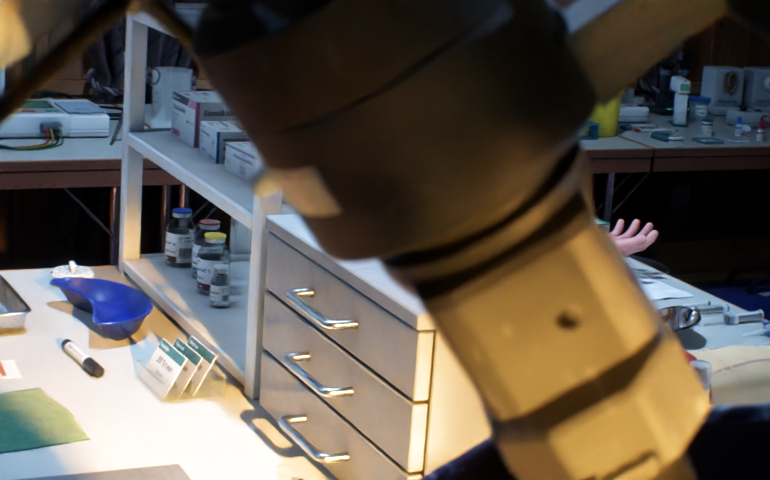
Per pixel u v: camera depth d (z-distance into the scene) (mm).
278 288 1944
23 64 4382
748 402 2038
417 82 373
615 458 393
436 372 1608
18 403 2000
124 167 2594
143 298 2383
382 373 1675
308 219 409
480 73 378
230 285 2511
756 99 4977
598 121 4339
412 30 370
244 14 378
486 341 398
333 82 373
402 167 381
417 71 372
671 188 5408
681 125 4631
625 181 4719
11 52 364
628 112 4608
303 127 383
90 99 4420
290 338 1914
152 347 2268
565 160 417
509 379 402
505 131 382
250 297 2064
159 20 423
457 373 1619
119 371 2155
